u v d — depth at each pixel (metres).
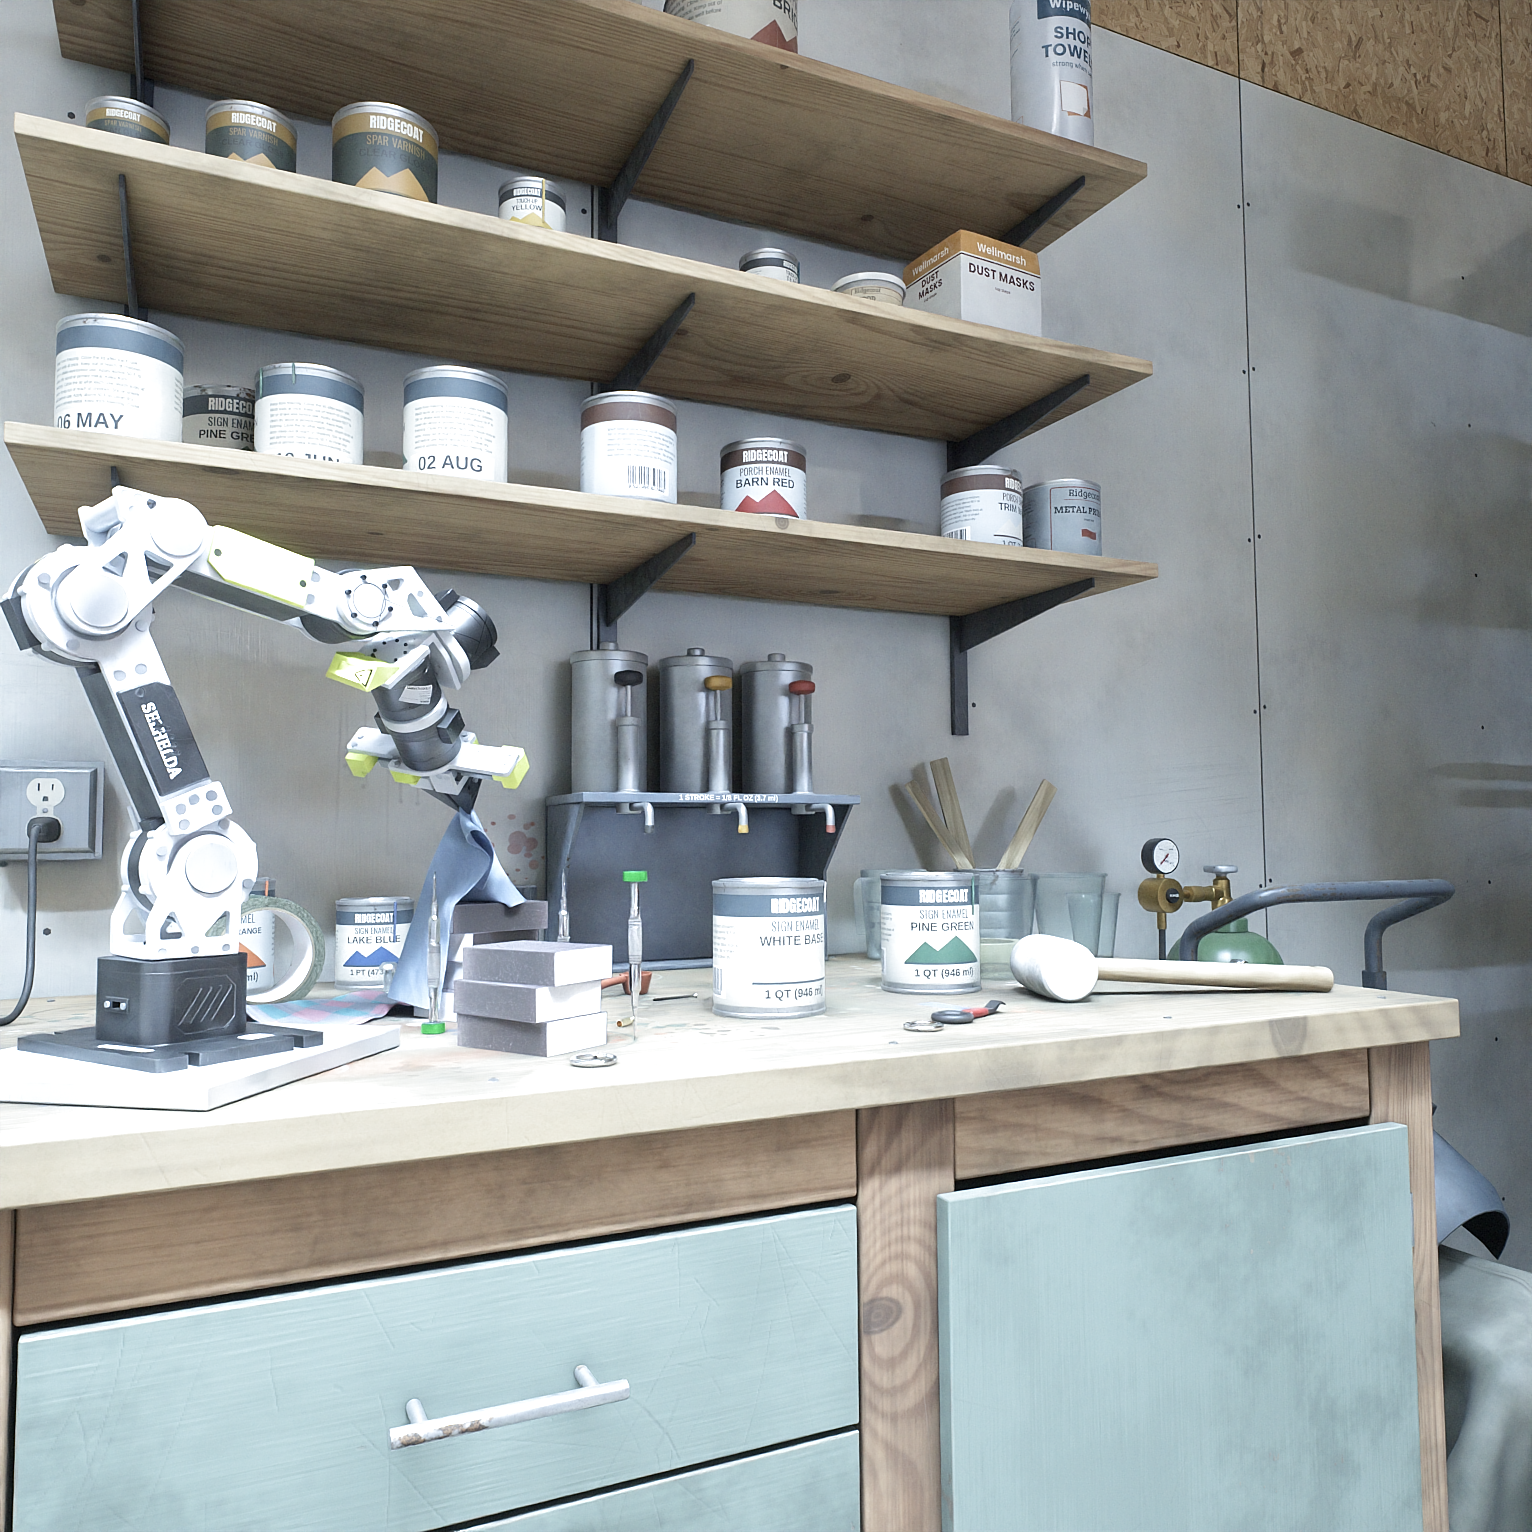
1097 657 1.939
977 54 1.905
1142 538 1.996
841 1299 0.892
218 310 1.357
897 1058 0.903
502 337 1.435
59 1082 0.744
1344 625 2.198
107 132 1.046
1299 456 2.172
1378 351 2.284
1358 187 2.286
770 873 1.643
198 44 1.307
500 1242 0.791
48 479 1.100
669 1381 0.830
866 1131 0.911
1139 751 1.966
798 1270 0.878
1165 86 2.081
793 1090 0.863
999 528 1.531
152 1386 0.695
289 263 1.248
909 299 1.601
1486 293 2.439
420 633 0.998
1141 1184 0.999
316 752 1.414
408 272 1.269
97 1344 0.684
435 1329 0.765
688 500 1.641
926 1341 0.923
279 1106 0.738
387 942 1.321
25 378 1.306
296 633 1.412
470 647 1.031
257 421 1.206
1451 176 2.412
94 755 1.314
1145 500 2.004
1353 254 2.269
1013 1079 0.947
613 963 1.527
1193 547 2.046
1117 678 1.955
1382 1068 1.162
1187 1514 0.999
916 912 1.252
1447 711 2.310
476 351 1.475
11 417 1.299
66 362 1.080
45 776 1.248
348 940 1.316
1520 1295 1.373
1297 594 2.149
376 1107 0.740
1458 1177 1.457
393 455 1.472
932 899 1.249
